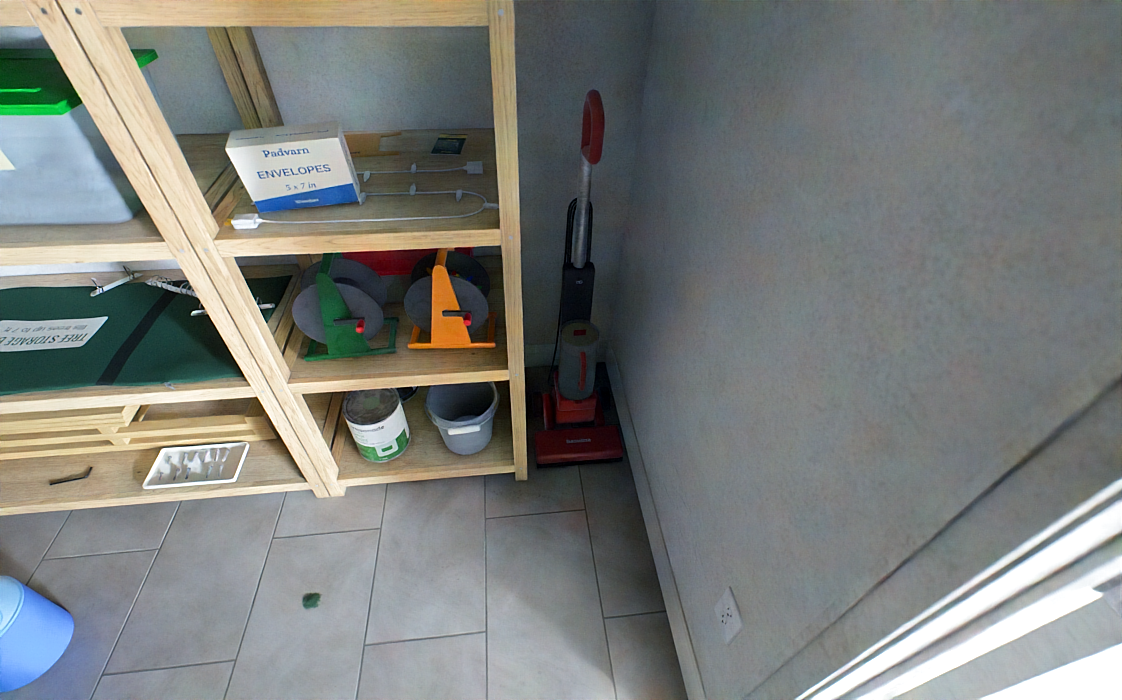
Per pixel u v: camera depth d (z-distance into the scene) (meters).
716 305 0.943
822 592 0.663
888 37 0.499
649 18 1.205
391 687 1.205
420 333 1.338
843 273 0.586
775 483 0.767
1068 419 0.343
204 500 1.536
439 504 1.545
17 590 1.149
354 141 1.244
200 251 0.941
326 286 1.117
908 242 0.489
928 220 0.465
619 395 1.770
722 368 0.933
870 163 0.533
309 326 1.199
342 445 1.584
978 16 0.406
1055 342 0.363
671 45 1.098
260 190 0.963
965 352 0.435
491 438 1.615
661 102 1.185
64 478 1.480
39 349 1.261
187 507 1.519
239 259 1.525
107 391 1.174
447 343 1.289
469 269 1.264
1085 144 0.338
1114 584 0.443
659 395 1.338
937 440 0.469
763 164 0.748
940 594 0.461
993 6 0.394
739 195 0.828
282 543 1.447
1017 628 1.330
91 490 1.455
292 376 1.220
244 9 0.698
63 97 0.815
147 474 1.496
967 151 0.423
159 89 1.194
